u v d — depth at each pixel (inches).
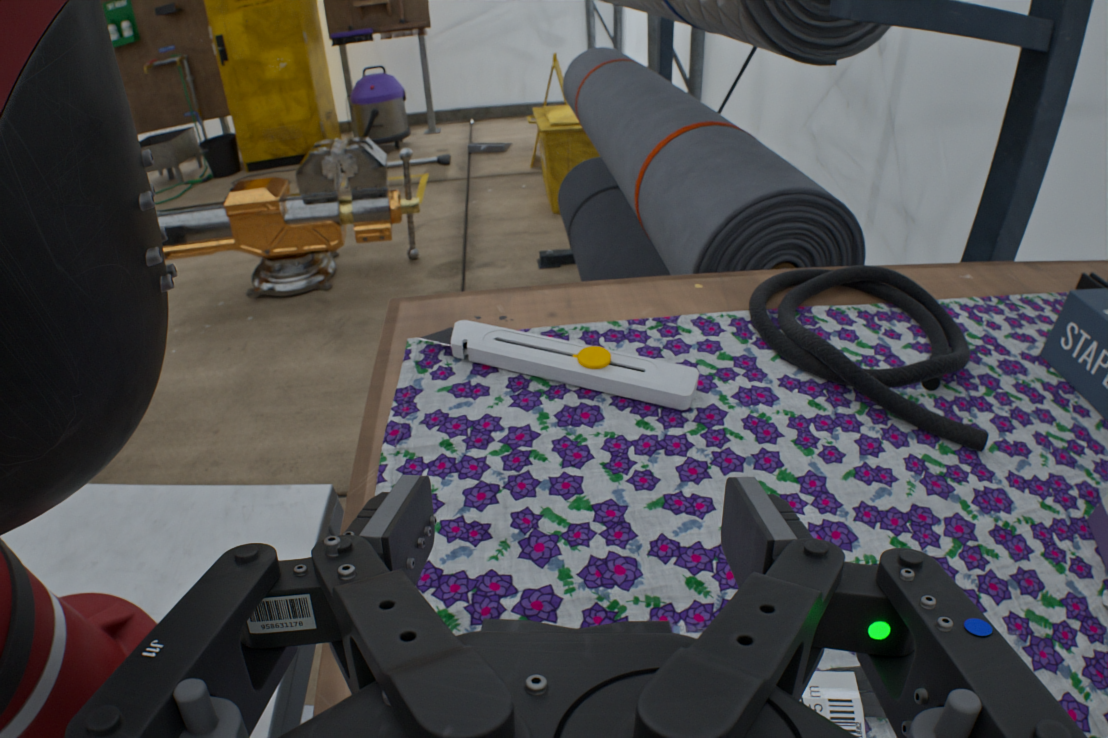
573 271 91.00
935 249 49.32
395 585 3.60
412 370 13.96
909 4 17.12
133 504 18.10
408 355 14.46
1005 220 22.83
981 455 10.76
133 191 4.74
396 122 145.51
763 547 4.60
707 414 12.30
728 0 22.36
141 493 18.52
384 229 89.08
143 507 18.00
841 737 2.47
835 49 22.65
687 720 2.33
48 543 16.52
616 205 64.95
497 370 13.80
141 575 15.76
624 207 64.10
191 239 82.38
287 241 86.46
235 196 79.89
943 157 45.92
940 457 10.83
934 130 46.39
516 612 8.82
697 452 11.41
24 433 4.02
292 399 68.60
